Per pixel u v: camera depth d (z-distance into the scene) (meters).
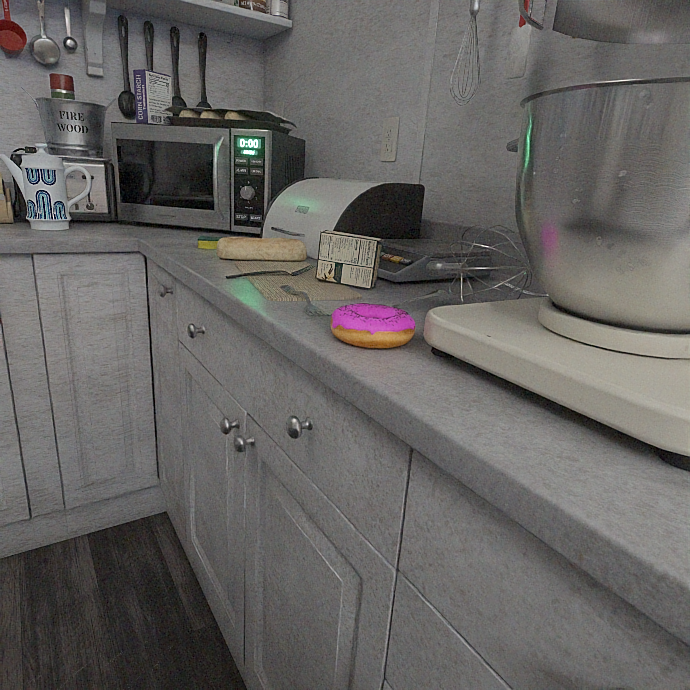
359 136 1.509
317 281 0.918
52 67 1.633
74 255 1.288
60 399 1.374
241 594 1.000
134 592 1.354
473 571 0.428
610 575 0.297
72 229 1.403
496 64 1.069
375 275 0.891
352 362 0.539
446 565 0.457
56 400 1.369
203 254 1.146
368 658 0.599
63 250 1.251
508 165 1.074
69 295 1.317
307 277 0.948
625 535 0.294
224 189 1.466
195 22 1.772
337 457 0.605
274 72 1.917
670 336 0.450
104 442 1.476
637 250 0.406
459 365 0.552
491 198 1.122
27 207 1.344
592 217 0.416
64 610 1.286
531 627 0.382
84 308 1.338
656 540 0.291
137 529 1.588
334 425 0.602
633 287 0.428
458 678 0.462
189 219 1.518
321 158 1.705
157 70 1.794
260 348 0.769
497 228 1.117
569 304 0.495
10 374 1.301
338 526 0.624
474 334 0.502
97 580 1.385
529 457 0.372
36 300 1.283
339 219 1.101
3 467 1.348
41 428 1.382
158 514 1.663
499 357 0.475
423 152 1.287
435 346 0.551
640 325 0.460
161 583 1.390
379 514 0.542
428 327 0.558
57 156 1.481
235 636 1.072
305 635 0.752
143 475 1.574
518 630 0.393
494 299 0.891
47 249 1.232
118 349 1.421
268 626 0.888
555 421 0.433
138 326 1.428
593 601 0.334
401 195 1.167
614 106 0.385
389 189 1.144
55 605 1.299
